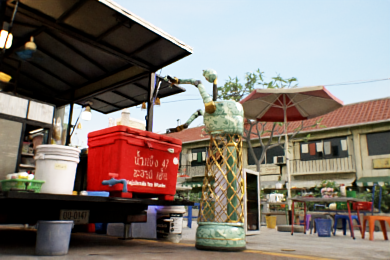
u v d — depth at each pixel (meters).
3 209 2.366
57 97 4.662
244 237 2.566
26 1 2.568
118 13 2.696
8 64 4.642
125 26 2.798
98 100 4.659
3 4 2.573
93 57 4.104
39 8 2.649
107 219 2.986
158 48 3.271
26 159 2.630
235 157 2.736
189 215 6.039
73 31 2.915
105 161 2.633
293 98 6.530
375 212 7.048
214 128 2.772
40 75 4.779
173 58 3.468
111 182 2.368
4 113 2.503
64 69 4.500
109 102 4.771
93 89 4.526
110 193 2.640
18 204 2.444
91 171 2.742
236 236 2.491
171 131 3.217
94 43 3.117
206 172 2.830
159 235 3.296
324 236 4.598
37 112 2.692
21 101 2.609
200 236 2.542
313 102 6.422
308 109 6.741
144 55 3.391
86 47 3.937
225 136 2.872
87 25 2.880
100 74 4.447
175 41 3.156
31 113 2.654
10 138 2.514
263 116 7.188
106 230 3.935
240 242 2.506
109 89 4.271
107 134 2.659
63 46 4.005
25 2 2.579
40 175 2.272
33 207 2.520
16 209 2.429
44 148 2.304
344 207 7.032
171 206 3.316
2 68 4.793
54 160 2.286
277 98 6.106
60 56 4.221
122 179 2.307
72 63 4.322
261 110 6.963
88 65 4.295
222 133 2.740
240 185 2.804
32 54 3.905
